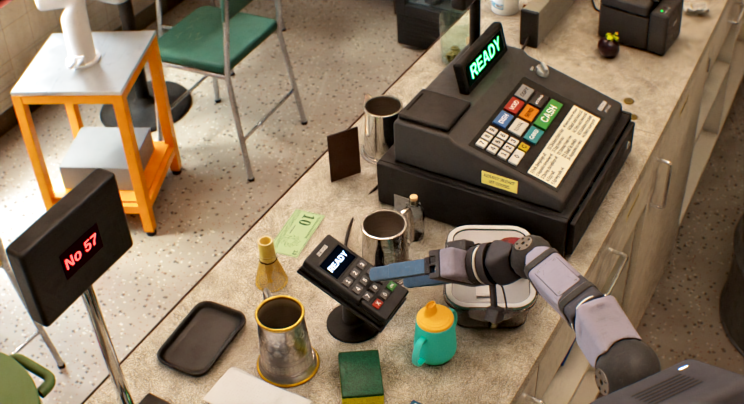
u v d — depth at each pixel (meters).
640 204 2.194
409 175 1.930
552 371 1.853
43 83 3.110
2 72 3.883
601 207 1.978
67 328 3.096
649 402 0.932
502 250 1.538
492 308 1.562
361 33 4.460
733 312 2.862
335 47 4.373
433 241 1.926
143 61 3.233
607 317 1.314
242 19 3.638
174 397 1.648
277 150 3.791
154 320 3.112
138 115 3.996
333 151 2.040
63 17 3.057
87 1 4.216
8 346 3.038
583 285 1.372
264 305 1.640
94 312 1.383
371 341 1.731
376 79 4.147
